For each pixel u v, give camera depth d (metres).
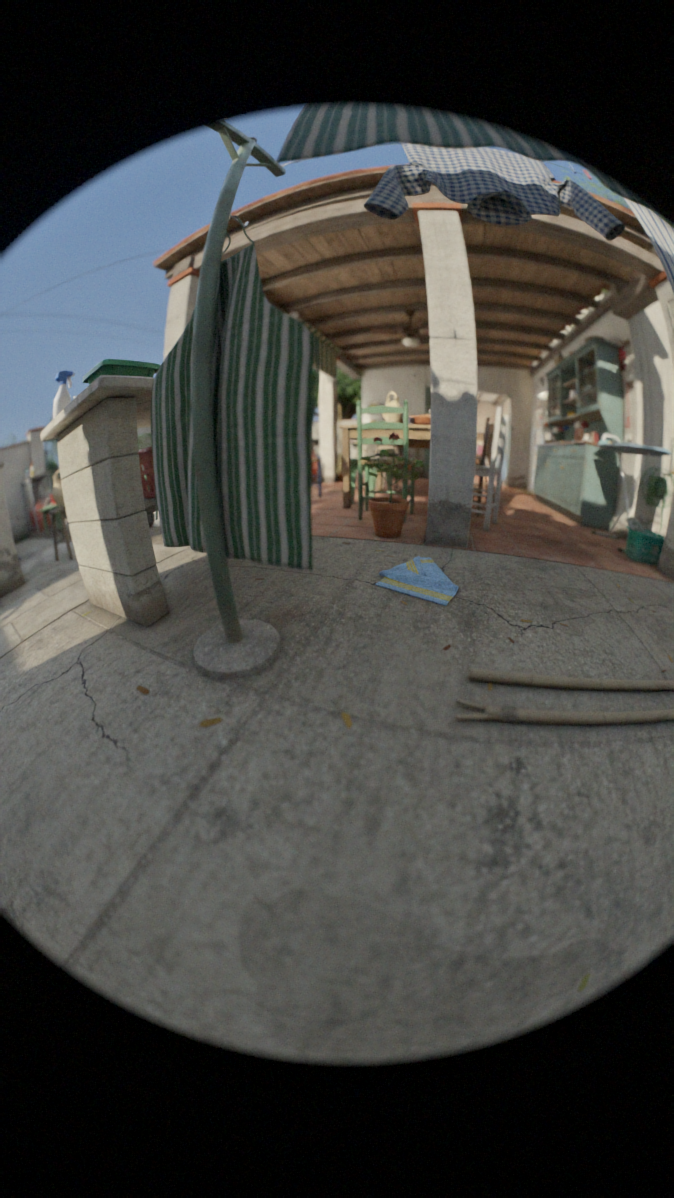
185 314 1.350
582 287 1.262
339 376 10.547
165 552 1.591
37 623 0.793
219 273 0.388
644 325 0.993
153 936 0.113
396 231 1.247
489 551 1.520
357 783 0.424
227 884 0.239
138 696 0.564
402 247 1.430
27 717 0.390
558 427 3.124
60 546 2.063
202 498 0.573
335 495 3.415
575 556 1.488
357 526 1.989
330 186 0.618
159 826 0.299
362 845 0.320
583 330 1.945
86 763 0.359
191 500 0.644
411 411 5.609
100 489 0.663
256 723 0.539
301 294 2.296
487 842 0.298
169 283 1.195
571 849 0.239
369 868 0.284
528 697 0.573
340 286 2.190
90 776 0.336
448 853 0.294
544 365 3.621
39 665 0.577
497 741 0.481
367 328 3.409
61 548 1.975
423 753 0.475
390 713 0.571
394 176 0.200
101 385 0.449
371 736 0.518
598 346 1.532
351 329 3.463
